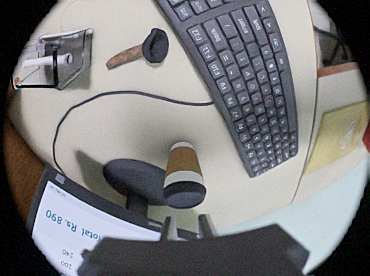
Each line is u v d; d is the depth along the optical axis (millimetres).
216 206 484
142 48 167
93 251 52
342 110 267
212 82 218
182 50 205
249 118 252
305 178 445
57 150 306
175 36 192
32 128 259
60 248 130
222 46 182
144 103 254
